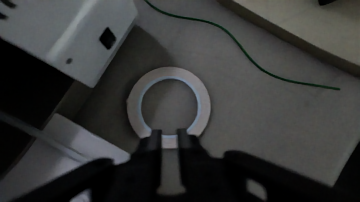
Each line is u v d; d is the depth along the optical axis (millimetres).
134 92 270
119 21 233
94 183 86
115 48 253
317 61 281
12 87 218
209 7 296
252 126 267
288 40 283
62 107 222
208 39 288
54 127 211
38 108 214
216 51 285
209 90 276
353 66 266
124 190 65
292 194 73
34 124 211
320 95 274
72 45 187
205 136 266
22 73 220
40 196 74
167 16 294
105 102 274
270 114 270
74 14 180
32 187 201
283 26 271
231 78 278
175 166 259
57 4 172
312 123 268
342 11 273
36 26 167
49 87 218
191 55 284
